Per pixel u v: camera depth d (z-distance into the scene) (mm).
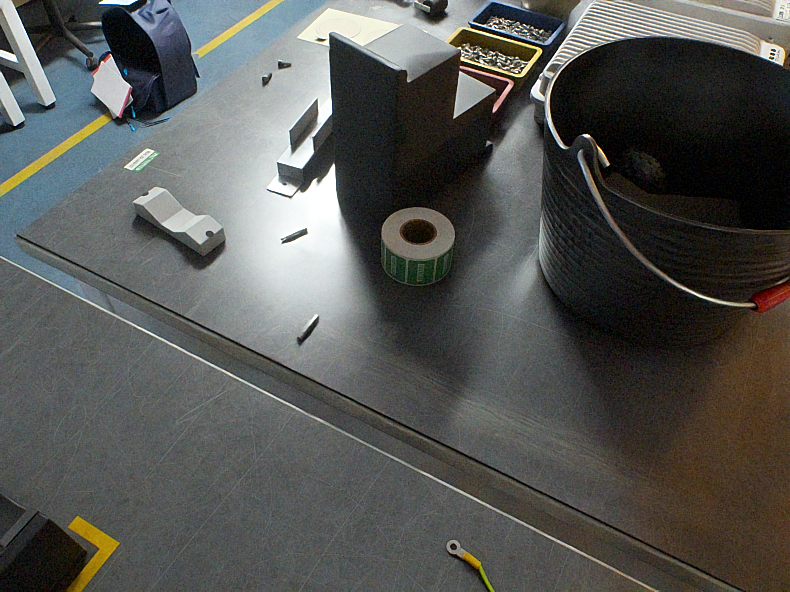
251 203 851
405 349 703
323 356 694
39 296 736
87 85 2520
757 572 558
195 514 577
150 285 752
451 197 871
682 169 816
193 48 2728
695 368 699
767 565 563
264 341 704
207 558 552
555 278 727
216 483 596
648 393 676
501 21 1180
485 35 1101
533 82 1068
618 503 596
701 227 520
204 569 546
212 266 775
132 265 772
